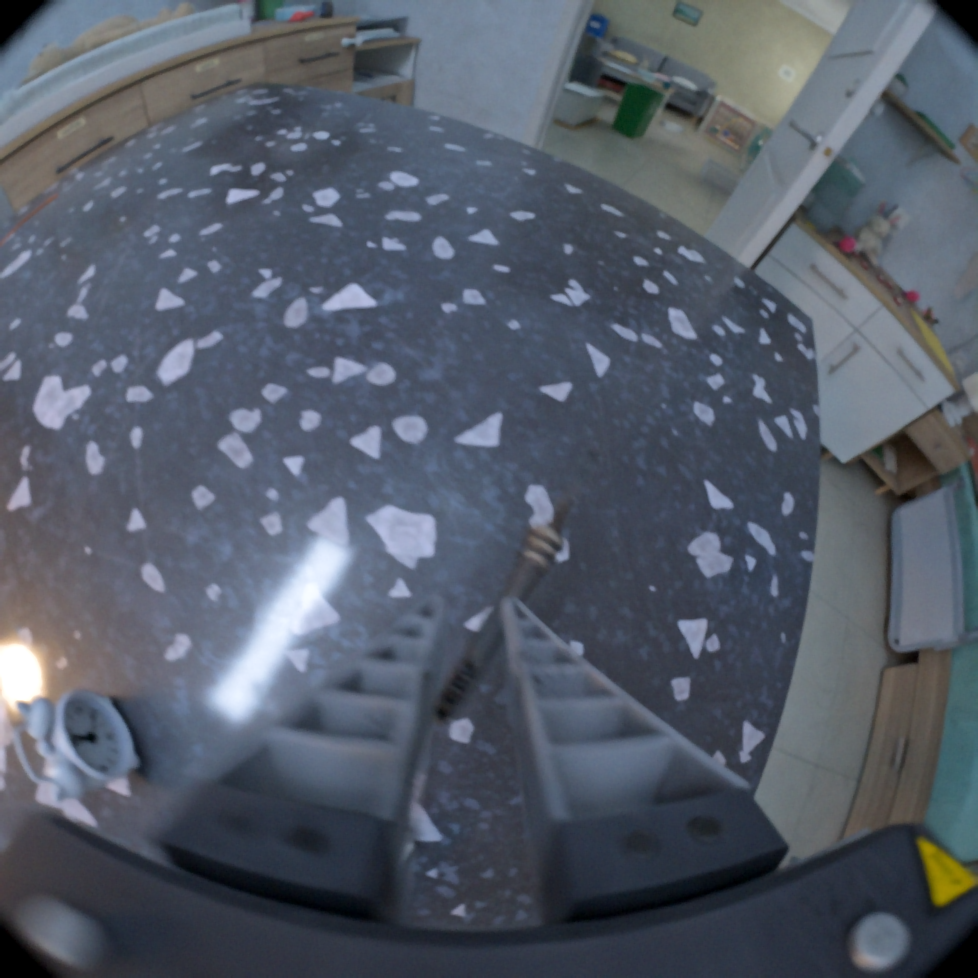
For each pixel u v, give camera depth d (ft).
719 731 0.828
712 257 1.727
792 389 1.429
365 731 0.222
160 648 0.658
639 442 1.112
